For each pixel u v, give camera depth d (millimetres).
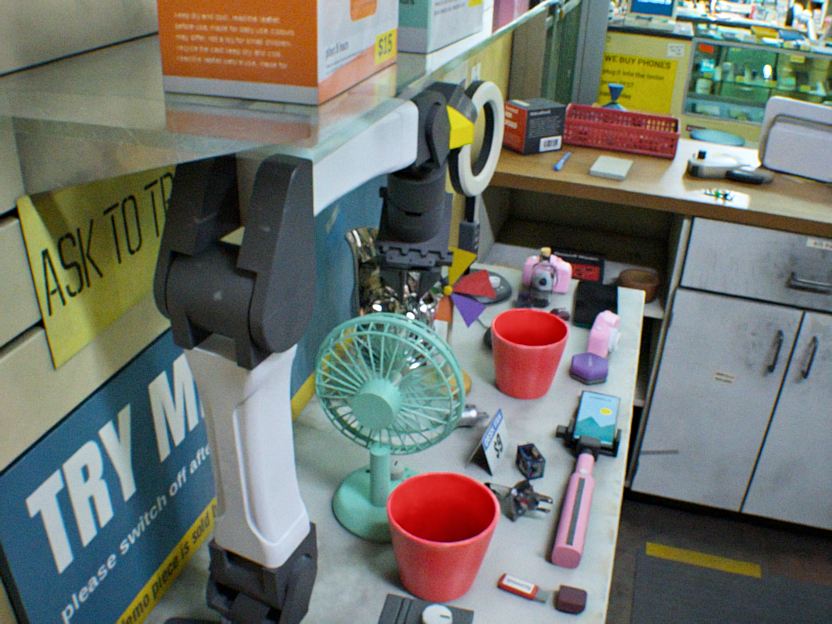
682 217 1779
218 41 381
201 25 379
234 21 374
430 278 822
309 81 378
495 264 1998
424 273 814
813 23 5911
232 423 537
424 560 718
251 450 547
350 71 416
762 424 1863
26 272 492
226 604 650
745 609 1805
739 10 6397
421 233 790
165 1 378
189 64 391
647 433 1971
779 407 1829
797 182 1832
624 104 4353
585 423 1008
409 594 768
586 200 2255
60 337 533
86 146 447
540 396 1081
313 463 942
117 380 620
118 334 605
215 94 395
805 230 1622
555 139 1925
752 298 1751
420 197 733
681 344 1834
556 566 808
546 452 978
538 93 2186
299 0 360
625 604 1823
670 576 1900
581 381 1119
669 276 1895
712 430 1912
